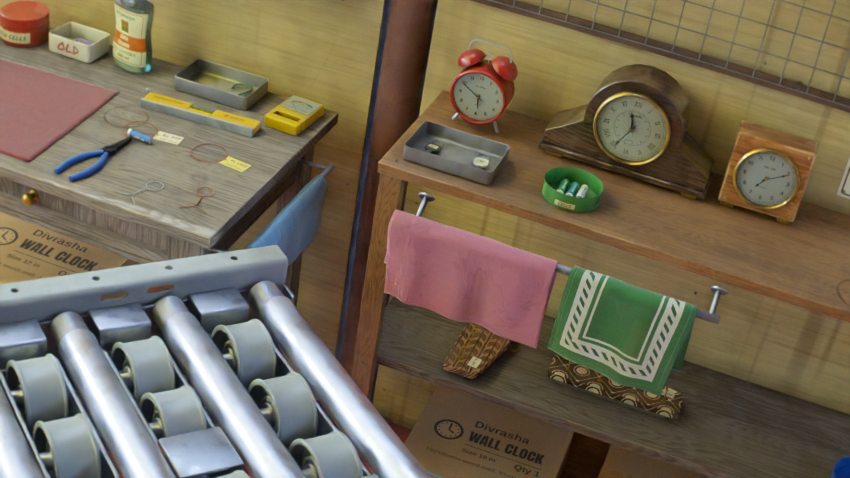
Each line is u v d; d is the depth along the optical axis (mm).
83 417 1607
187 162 2199
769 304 2384
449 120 2304
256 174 2200
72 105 2305
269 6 2448
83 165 2140
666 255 2032
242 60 2529
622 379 2100
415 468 1654
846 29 2082
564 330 2105
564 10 2246
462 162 2177
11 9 2482
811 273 2048
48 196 2164
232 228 2219
